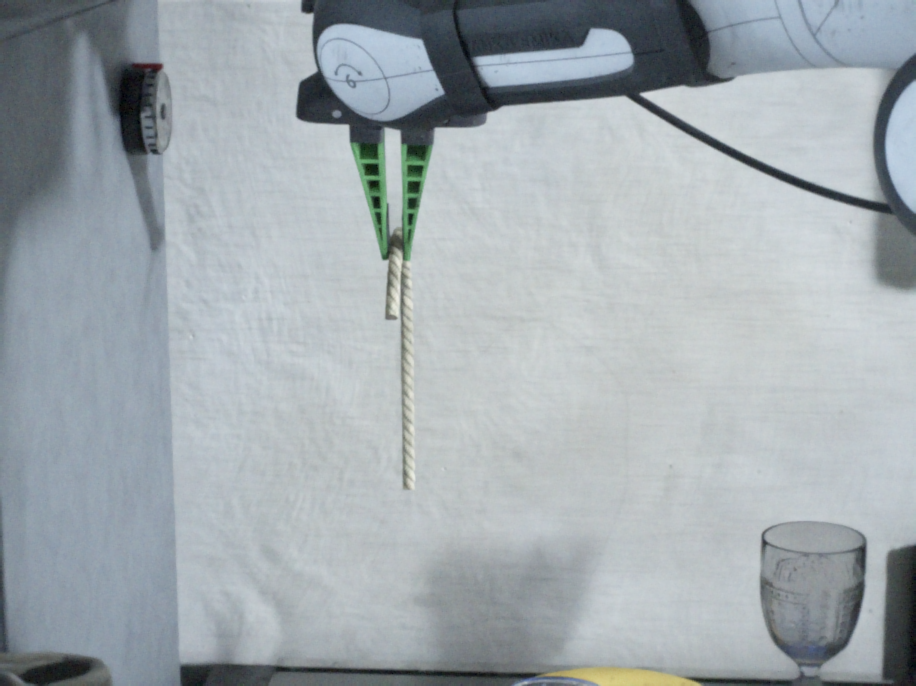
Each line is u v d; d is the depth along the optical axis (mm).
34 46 1342
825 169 1765
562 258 1797
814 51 1096
